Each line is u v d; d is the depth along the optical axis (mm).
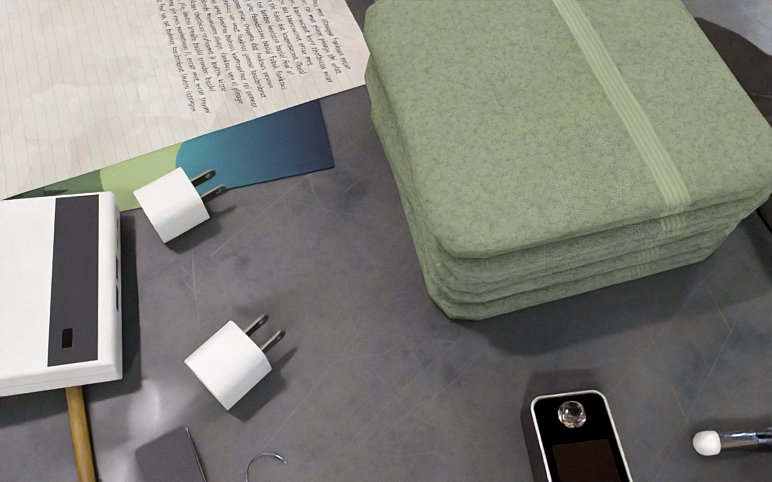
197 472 309
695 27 335
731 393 319
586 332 338
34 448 323
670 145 298
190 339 347
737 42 425
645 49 327
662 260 343
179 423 325
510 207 286
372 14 353
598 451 287
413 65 330
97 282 339
